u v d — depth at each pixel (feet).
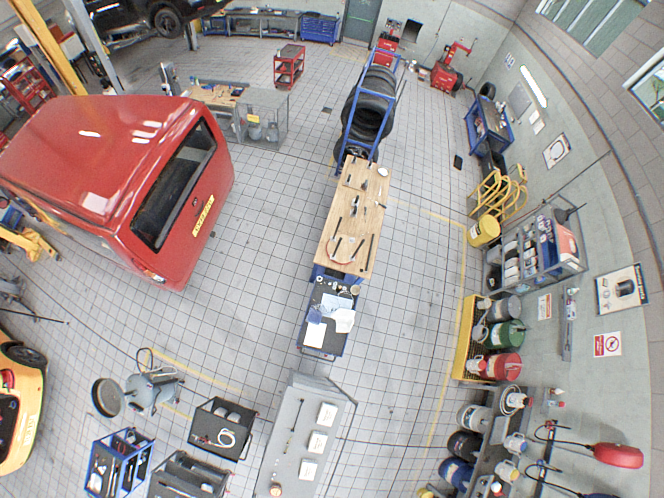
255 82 16.327
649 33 2.949
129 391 5.915
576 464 3.626
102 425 7.284
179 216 7.543
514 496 4.884
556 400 5.634
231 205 12.300
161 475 5.234
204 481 6.275
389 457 8.602
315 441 5.223
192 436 6.139
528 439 5.850
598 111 5.827
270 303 10.807
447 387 10.039
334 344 7.800
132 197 5.420
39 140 5.551
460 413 9.230
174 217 7.308
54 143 5.538
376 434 9.037
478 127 16.270
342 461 8.432
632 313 3.909
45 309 8.685
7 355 5.376
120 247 5.485
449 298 11.712
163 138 6.083
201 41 19.257
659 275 3.278
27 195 5.038
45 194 4.939
